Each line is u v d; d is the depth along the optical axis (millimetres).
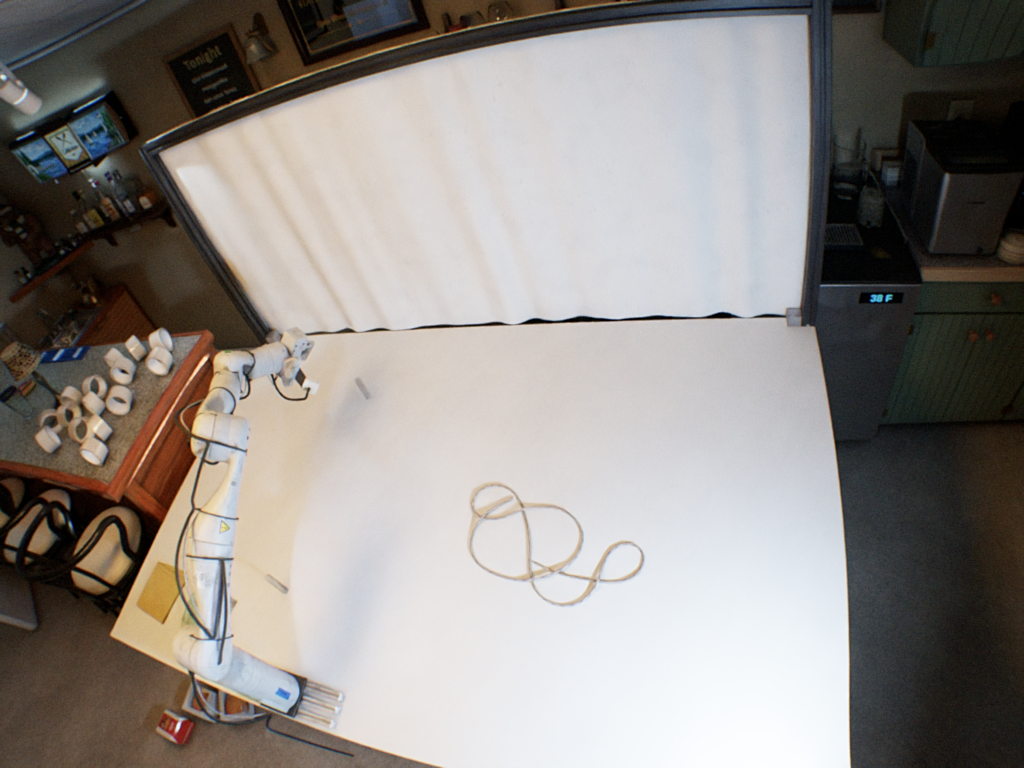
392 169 1431
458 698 1046
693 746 872
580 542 1229
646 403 1441
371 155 1409
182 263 3004
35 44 1807
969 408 1813
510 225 1511
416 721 1027
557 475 1363
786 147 1152
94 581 1543
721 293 1541
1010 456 1807
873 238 1591
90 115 2152
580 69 1147
